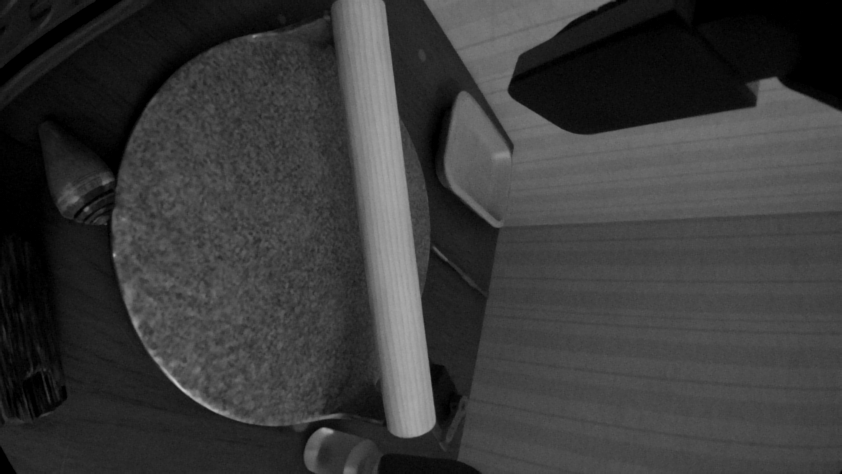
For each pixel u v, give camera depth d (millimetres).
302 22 205
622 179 537
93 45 153
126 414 158
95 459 145
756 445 411
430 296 349
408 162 312
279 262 216
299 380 223
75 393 142
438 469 73
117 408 155
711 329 496
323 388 236
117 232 153
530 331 624
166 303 167
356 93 192
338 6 189
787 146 406
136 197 159
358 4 187
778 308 464
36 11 85
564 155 522
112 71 160
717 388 462
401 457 73
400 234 201
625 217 618
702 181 498
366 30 189
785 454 390
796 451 384
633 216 611
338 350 247
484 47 401
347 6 187
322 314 238
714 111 61
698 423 455
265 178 211
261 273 207
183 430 177
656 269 569
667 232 585
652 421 483
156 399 169
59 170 131
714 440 438
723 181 487
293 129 226
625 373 527
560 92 73
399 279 201
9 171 128
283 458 220
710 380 470
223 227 191
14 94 124
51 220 141
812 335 429
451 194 386
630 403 507
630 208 593
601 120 78
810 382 409
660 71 57
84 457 141
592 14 68
